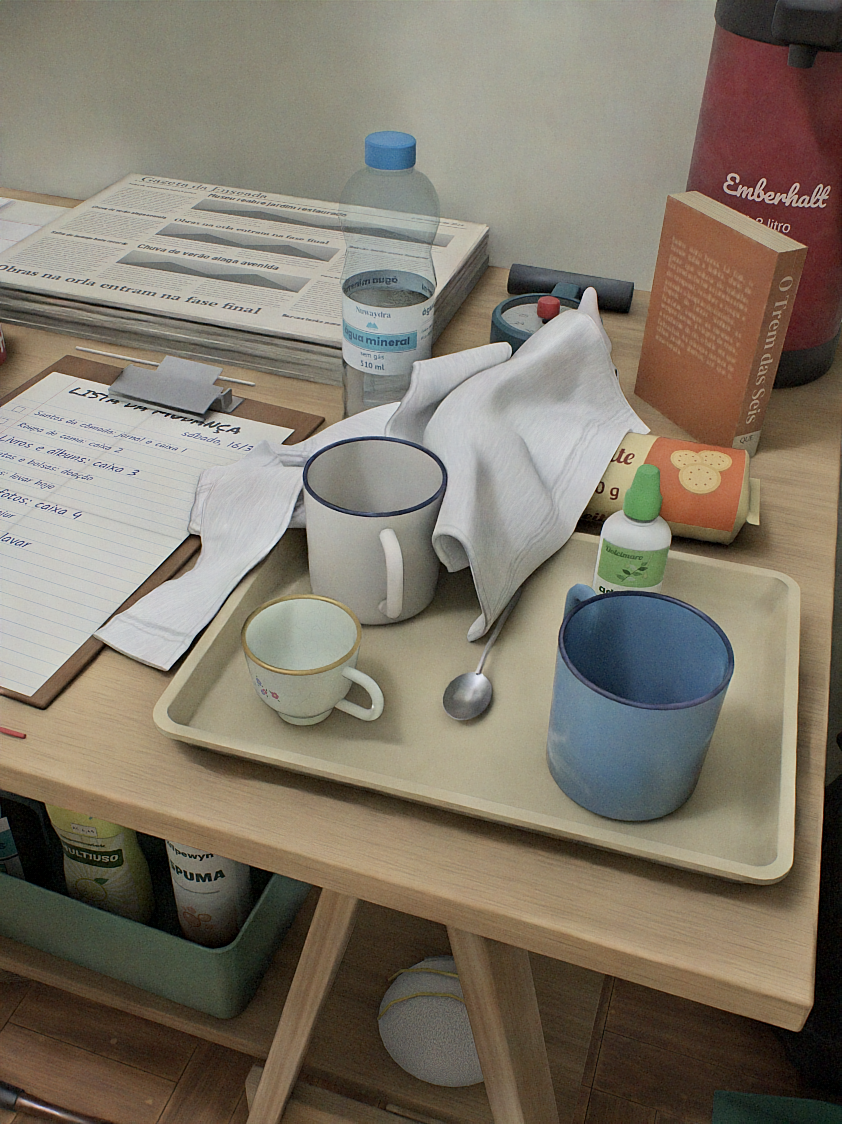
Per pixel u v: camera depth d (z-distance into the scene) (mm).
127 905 970
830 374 902
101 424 791
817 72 735
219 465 752
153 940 901
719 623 640
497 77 990
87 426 788
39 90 1142
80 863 946
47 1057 1182
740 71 763
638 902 491
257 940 932
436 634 624
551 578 668
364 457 642
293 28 1022
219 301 878
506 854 509
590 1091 1174
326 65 1033
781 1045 1222
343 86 1039
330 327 848
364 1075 911
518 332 876
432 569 623
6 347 889
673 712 471
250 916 907
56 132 1164
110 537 682
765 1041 1225
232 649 598
